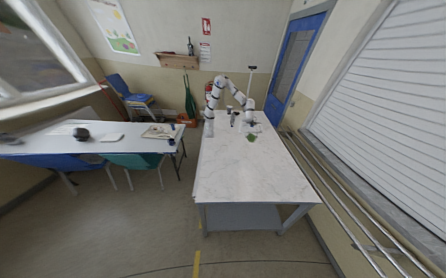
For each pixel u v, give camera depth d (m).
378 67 1.178
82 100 2.404
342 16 1.421
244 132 1.005
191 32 2.430
